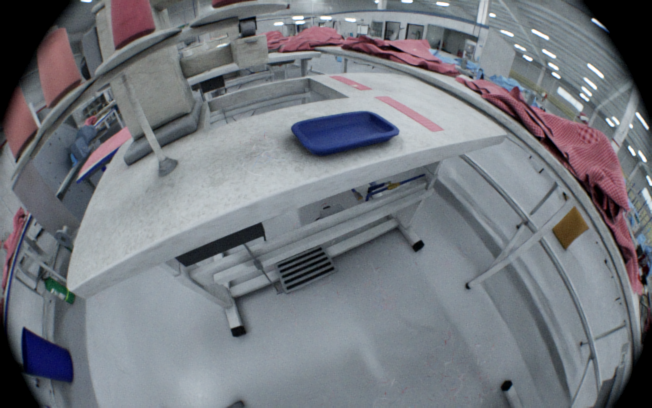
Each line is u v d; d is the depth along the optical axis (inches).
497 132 15.77
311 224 25.00
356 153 10.53
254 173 9.48
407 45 35.00
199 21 3.30
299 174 9.39
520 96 21.60
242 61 9.68
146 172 10.25
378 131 11.89
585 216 9.16
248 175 9.40
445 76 27.77
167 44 3.58
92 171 19.05
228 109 53.16
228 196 8.55
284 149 10.73
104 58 4.11
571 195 10.90
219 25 4.14
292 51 51.52
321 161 10.02
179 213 7.95
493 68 176.06
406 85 22.00
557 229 41.07
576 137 10.38
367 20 285.70
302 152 10.53
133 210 8.11
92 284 5.51
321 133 11.48
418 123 13.71
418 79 27.03
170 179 9.53
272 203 8.99
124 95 7.95
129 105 8.91
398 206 29.52
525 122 15.11
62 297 18.67
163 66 8.59
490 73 184.10
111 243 6.70
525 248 19.98
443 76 27.07
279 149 10.75
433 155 12.21
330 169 9.63
